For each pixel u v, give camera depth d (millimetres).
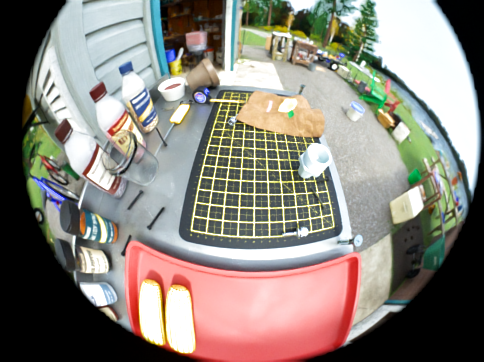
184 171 236
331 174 257
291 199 215
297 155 281
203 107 372
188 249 142
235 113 358
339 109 2185
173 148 268
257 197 215
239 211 196
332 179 244
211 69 368
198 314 54
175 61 2346
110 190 139
